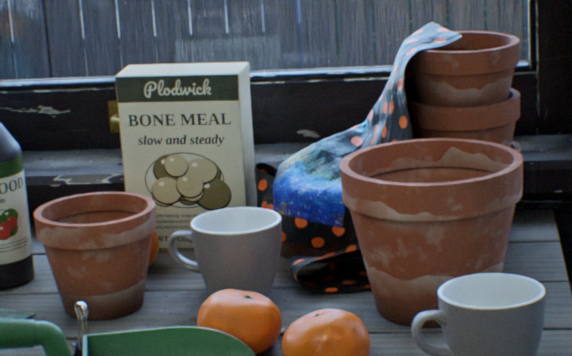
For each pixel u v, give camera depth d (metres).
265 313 1.345
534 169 1.667
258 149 1.782
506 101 1.549
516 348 1.215
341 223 1.536
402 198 1.341
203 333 1.320
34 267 1.622
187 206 1.638
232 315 1.339
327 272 1.548
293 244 1.582
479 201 1.344
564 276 1.505
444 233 1.351
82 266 1.436
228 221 1.491
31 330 1.251
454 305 1.215
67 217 1.510
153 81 1.608
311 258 1.519
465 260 1.367
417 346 1.358
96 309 1.455
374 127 1.613
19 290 1.556
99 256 1.431
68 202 1.507
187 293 1.517
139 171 1.637
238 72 1.596
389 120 1.539
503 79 1.543
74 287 1.450
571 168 1.663
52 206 1.493
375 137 1.580
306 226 1.548
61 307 1.502
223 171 1.622
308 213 1.544
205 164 1.623
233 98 1.599
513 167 1.371
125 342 1.315
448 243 1.356
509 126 1.560
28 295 1.540
